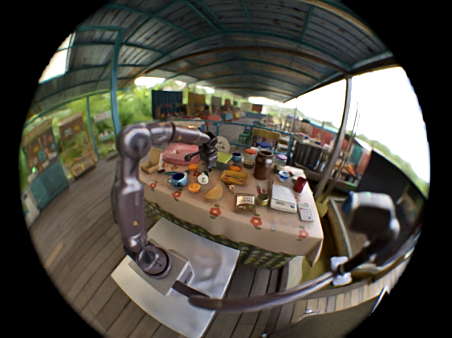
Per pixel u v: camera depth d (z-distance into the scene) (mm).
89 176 1825
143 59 1601
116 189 167
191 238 590
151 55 1584
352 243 821
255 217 580
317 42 683
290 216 576
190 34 1185
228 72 3935
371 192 950
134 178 199
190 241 572
